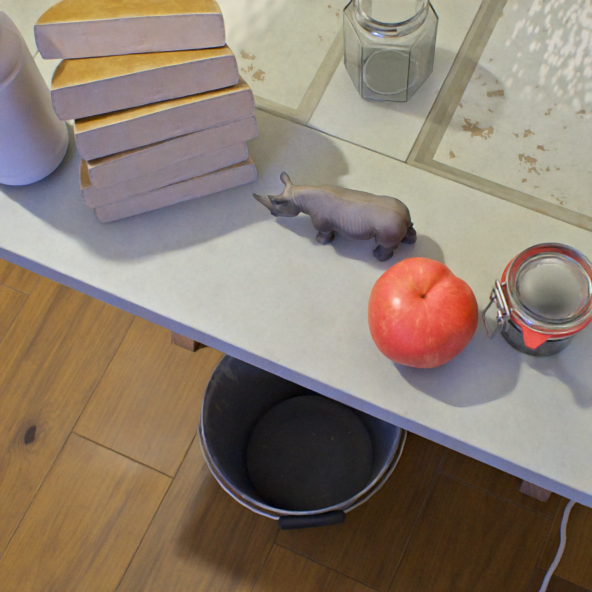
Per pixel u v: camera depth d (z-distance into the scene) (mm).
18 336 1683
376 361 792
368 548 1523
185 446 1597
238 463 1515
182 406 1623
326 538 1532
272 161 867
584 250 822
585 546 1511
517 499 1543
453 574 1503
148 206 845
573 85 897
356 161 863
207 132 785
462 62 902
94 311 1695
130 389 1638
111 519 1557
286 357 796
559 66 906
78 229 848
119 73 733
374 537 1529
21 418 1626
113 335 1677
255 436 1595
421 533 1529
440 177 854
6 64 733
